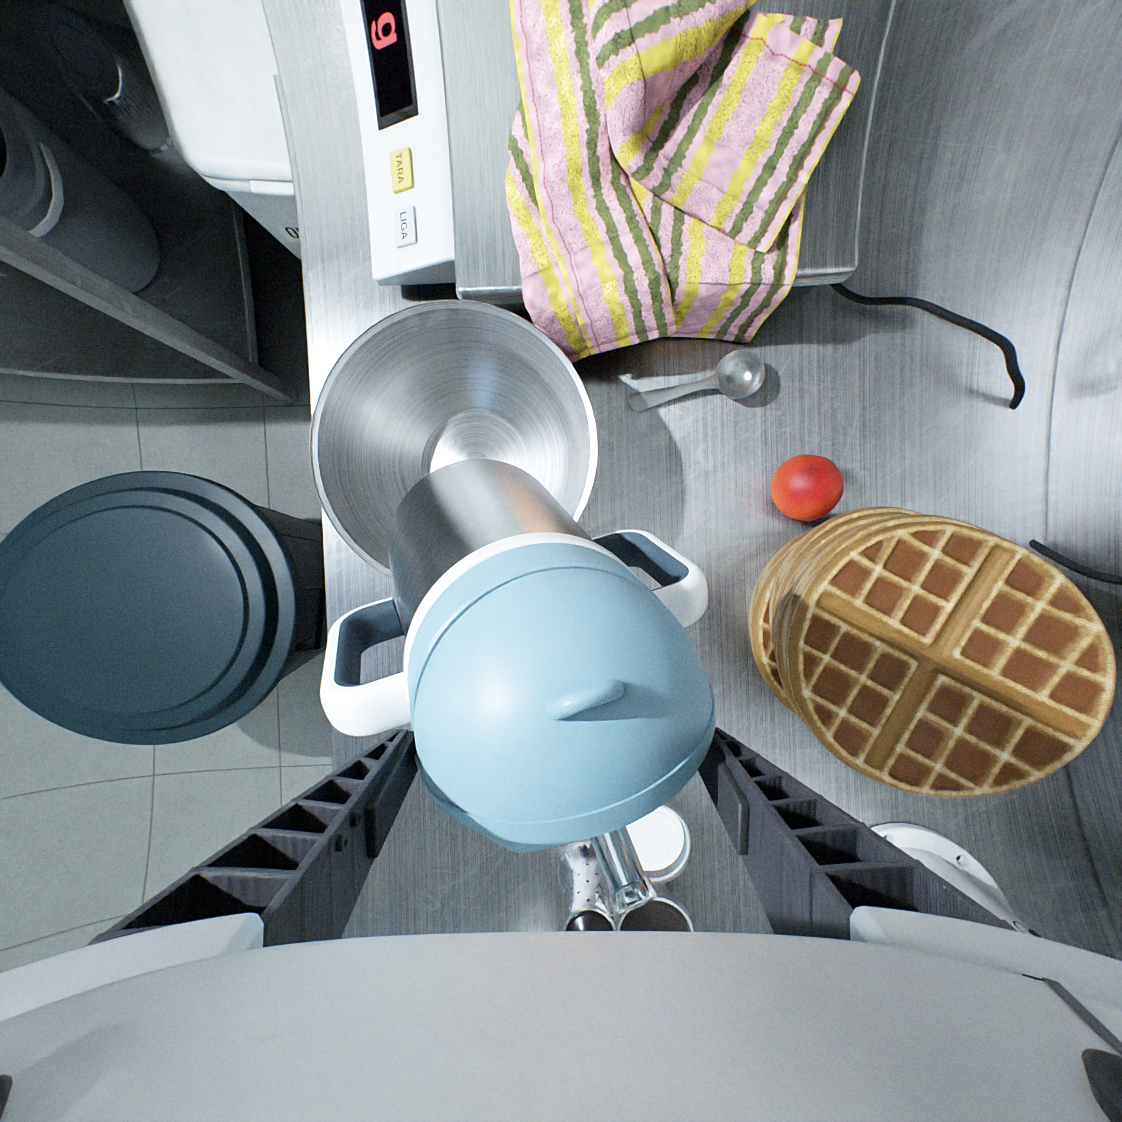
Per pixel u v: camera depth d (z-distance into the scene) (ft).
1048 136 1.677
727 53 1.370
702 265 1.406
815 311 1.700
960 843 1.726
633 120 1.294
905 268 1.690
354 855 0.342
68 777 4.859
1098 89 1.674
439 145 1.522
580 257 1.384
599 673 0.369
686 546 1.728
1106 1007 0.176
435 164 1.530
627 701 0.368
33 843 4.873
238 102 3.104
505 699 0.367
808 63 1.362
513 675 0.371
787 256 1.400
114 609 3.181
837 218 1.412
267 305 4.720
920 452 1.701
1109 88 1.674
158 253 4.055
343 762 1.778
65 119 4.067
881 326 1.696
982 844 1.724
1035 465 1.693
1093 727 1.228
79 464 4.797
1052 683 1.228
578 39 1.323
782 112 1.371
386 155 1.589
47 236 3.591
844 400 1.704
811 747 1.732
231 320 4.070
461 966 0.165
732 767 0.396
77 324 4.101
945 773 1.239
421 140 1.543
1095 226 1.656
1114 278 1.592
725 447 1.718
